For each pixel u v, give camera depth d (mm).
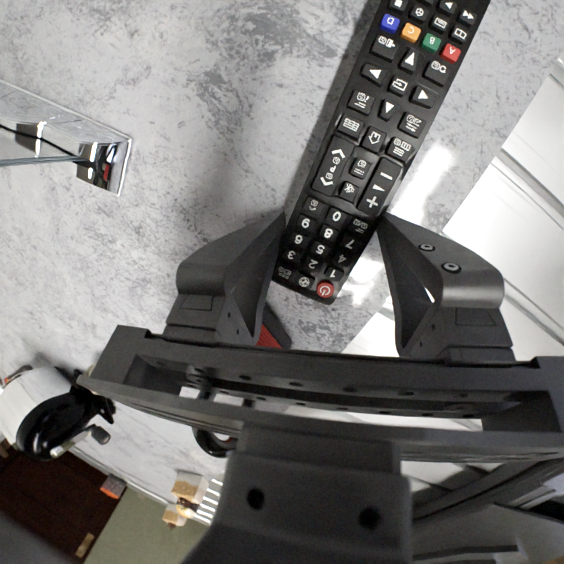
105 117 142
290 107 121
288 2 97
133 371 74
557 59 77
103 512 1563
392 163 104
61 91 138
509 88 91
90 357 268
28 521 1266
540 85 85
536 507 246
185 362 71
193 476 350
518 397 51
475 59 90
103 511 1569
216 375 74
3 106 121
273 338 160
